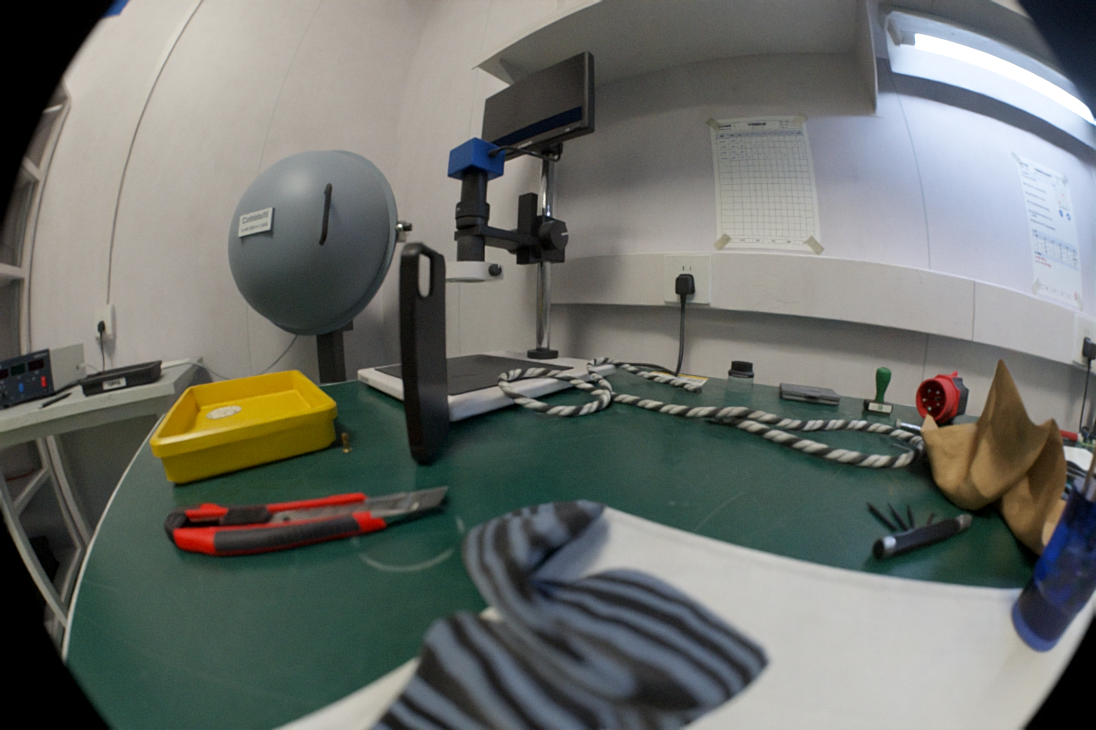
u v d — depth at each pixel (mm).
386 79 1033
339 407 322
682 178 544
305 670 52
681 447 256
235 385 269
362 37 832
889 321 341
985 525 72
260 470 164
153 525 68
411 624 86
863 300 365
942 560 72
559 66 404
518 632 65
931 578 67
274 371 961
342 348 917
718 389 459
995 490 70
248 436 156
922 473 155
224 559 80
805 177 409
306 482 165
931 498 123
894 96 246
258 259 498
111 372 251
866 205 354
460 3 855
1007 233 165
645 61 487
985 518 77
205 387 234
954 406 226
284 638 60
